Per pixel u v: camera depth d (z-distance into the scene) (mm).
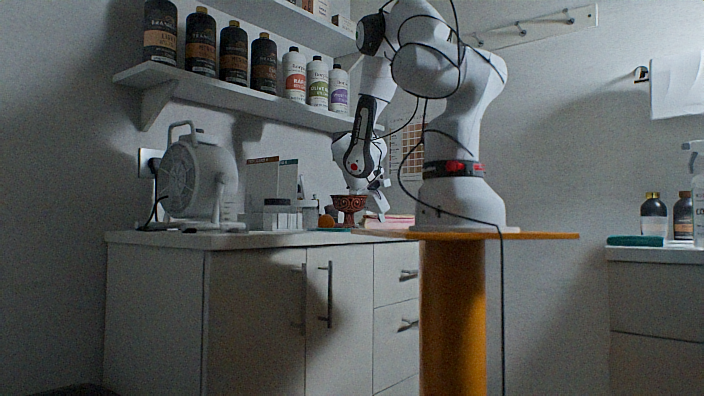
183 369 978
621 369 999
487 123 1650
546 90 1527
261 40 1499
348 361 1270
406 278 1509
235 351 984
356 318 1303
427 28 990
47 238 1132
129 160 1293
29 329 1097
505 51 1621
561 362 1458
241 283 1001
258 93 1401
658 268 966
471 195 847
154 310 1063
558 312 1471
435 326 899
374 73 1327
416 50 900
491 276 1613
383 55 1234
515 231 835
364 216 1581
